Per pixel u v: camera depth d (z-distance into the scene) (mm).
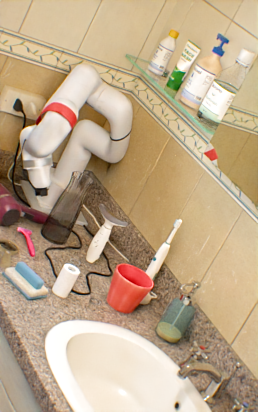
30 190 2647
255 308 2136
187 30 2557
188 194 2419
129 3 2553
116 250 2568
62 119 2218
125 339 2123
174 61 2580
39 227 2472
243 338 2150
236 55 2363
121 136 2427
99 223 2700
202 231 2344
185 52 2427
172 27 2619
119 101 2348
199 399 2028
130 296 2220
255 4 2338
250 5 2353
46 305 2103
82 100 2293
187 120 2479
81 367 2101
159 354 2127
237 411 1982
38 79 2554
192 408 1999
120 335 2122
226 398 2114
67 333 2013
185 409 2016
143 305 2346
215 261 2281
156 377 2102
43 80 2564
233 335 2180
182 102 2350
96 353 2112
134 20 2592
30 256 2290
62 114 2209
